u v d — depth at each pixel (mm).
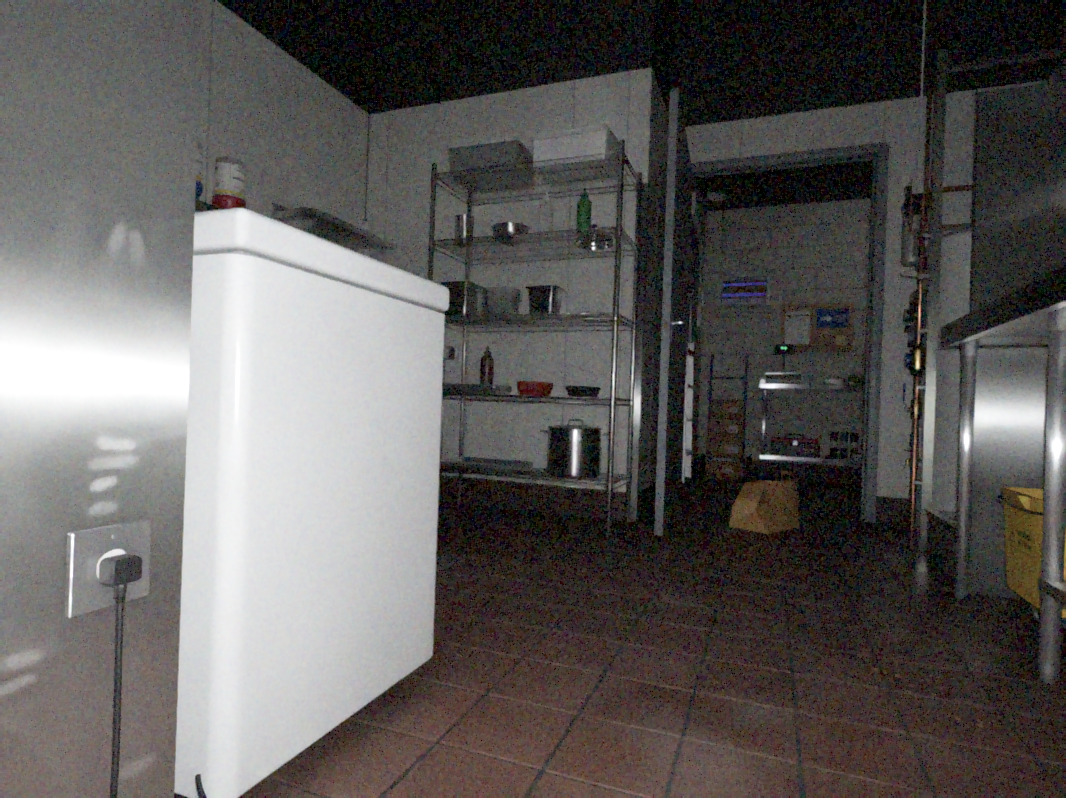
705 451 5916
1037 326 1805
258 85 3059
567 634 1614
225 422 830
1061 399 1402
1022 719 1240
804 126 3656
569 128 3401
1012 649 1619
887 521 3473
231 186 2774
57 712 597
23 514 564
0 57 535
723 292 5859
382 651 1160
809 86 3648
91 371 616
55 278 582
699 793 963
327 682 1015
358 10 3759
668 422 2950
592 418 3333
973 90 3349
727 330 5856
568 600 1896
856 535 3094
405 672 1238
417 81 3762
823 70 3621
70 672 607
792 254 5656
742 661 1480
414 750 1054
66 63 585
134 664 669
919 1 3447
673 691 1308
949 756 1094
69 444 599
